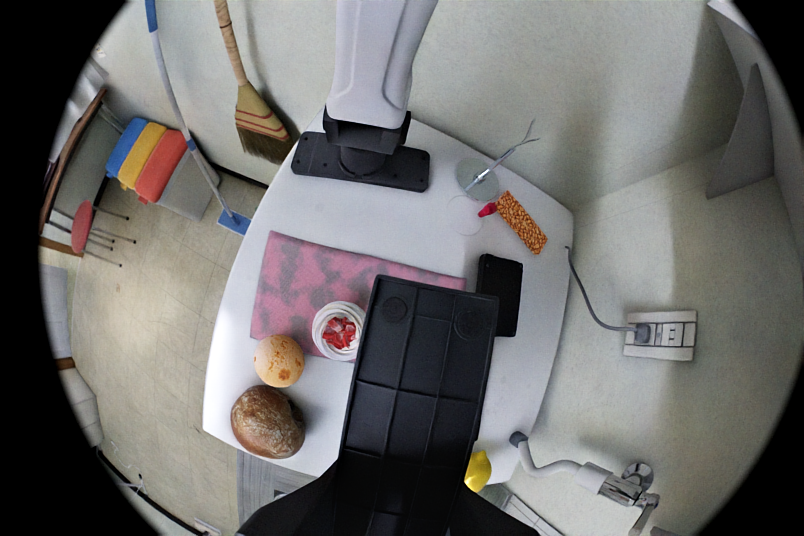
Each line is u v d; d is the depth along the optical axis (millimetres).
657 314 221
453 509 68
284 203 264
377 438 85
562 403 329
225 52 252
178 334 714
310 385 234
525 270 371
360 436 84
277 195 262
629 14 100
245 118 406
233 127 540
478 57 252
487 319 108
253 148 553
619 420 212
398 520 65
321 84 357
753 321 74
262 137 486
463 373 99
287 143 496
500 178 390
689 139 185
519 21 180
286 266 250
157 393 539
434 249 322
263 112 388
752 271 90
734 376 76
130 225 632
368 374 96
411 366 99
